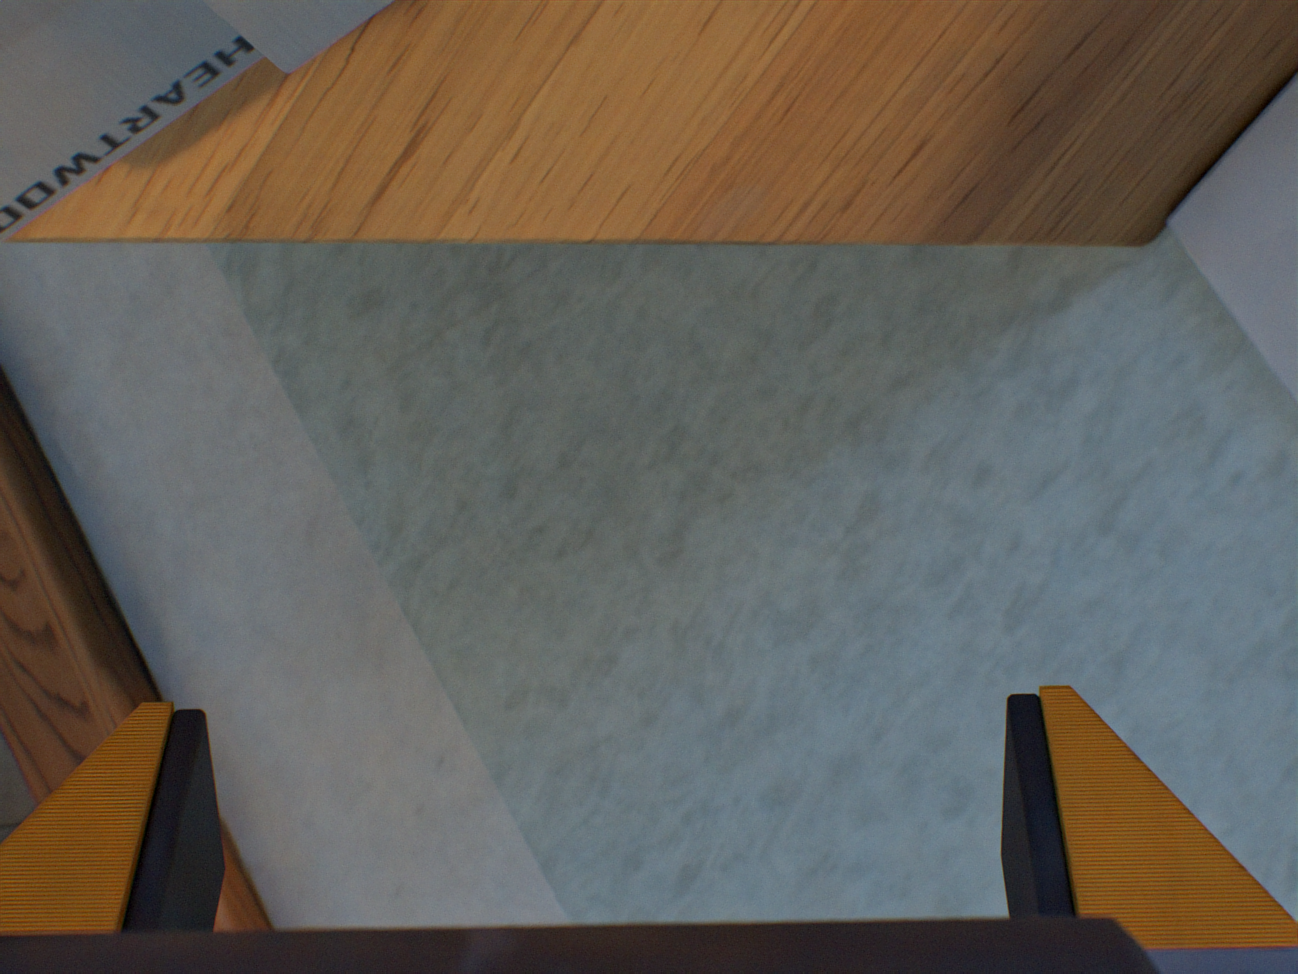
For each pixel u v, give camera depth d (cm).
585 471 71.1
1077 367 60.5
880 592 64.6
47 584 85.0
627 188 47.6
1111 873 17.0
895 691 64.4
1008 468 61.9
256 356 80.1
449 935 10.4
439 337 74.6
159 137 40.8
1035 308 61.2
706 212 49.4
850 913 65.7
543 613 72.4
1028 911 17.6
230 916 80.1
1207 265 56.9
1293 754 57.3
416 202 45.1
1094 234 57.0
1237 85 54.9
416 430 75.5
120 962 10.1
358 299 76.8
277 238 44.1
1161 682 59.4
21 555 85.9
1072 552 60.8
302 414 78.8
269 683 80.4
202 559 82.3
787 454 66.3
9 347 88.7
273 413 79.7
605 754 71.1
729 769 68.2
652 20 44.2
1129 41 51.6
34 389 87.9
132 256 83.9
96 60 37.7
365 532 77.1
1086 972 9.8
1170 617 59.2
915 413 63.6
